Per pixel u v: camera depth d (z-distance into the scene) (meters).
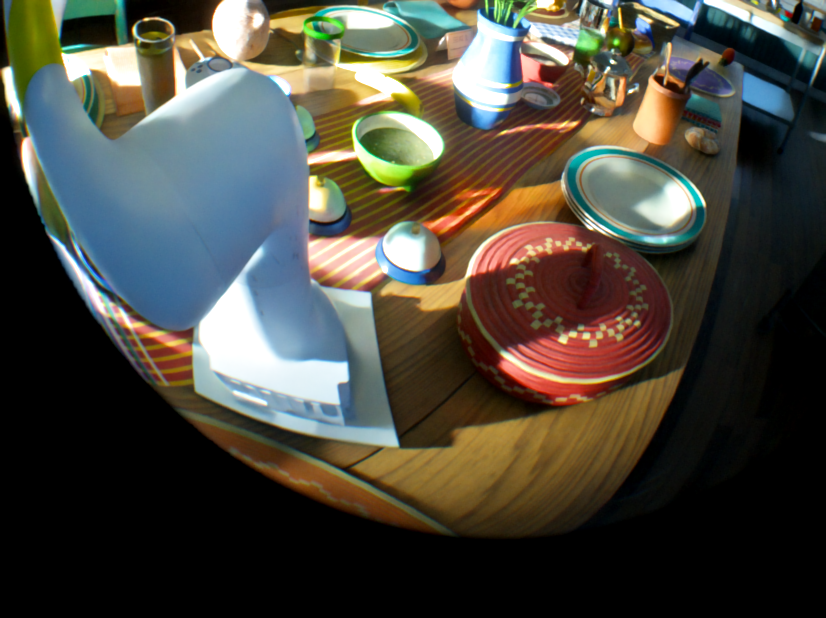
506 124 0.820
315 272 0.384
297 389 0.181
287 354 0.207
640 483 0.467
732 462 0.415
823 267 0.951
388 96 0.791
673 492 0.361
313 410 0.186
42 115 0.059
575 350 0.281
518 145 0.762
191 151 0.132
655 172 0.722
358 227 0.476
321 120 0.655
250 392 0.167
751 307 1.237
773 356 0.931
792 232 1.752
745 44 4.685
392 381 0.286
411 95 0.769
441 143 0.598
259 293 0.182
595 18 1.482
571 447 0.235
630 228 0.562
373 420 0.223
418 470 0.181
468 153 0.701
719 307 1.257
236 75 0.190
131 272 0.072
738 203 2.004
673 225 0.586
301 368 0.203
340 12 1.024
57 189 0.056
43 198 0.115
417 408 0.261
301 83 0.735
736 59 4.752
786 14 2.791
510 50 0.751
